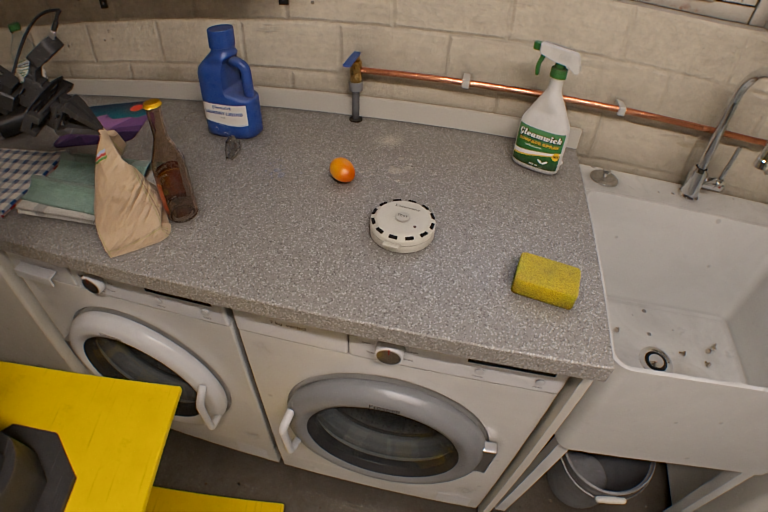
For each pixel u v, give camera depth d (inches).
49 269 35.83
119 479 22.31
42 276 35.21
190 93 46.73
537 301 27.13
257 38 41.47
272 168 37.28
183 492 50.21
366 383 33.51
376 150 39.42
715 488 36.13
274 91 44.40
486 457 36.52
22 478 19.57
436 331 25.52
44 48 22.50
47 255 30.29
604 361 23.89
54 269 35.56
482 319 26.14
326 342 31.95
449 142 40.67
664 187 39.39
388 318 26.18
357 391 33.40
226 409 45.98
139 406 25.67
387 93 42.44
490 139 41.29
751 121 34.10
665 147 38.38
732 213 36.84
